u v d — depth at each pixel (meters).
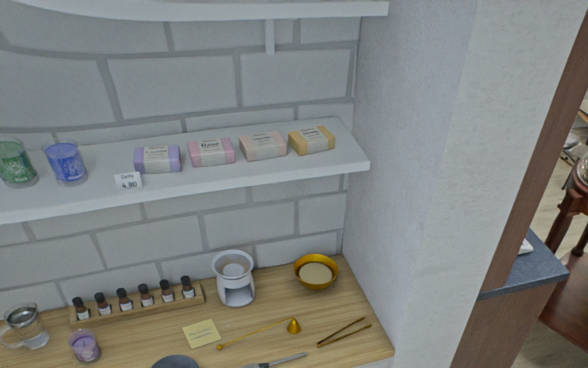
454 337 1.359
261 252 1.391
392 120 1.006
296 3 0.770
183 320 1.283
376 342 1.308
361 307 1.378
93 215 1.117
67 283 1.226
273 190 1.254
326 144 1.050
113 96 0.949
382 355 1.296
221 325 1.286
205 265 1.354
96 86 0.925
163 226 1.215
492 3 0.687
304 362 1.243
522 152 0.931
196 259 1.328
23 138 0.947
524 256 1.588
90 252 1.187
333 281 1.428
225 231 1.295
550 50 0.780
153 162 0.933
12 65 0.869
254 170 0.992
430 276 1.113
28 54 0.866
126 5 0.697
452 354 1.429
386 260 1.212
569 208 1.969
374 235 1.243
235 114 1.071
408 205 1.034
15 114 0.915
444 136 0.847
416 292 1.139
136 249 1.234
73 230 1.125
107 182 0.923
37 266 1.157
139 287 1.236
